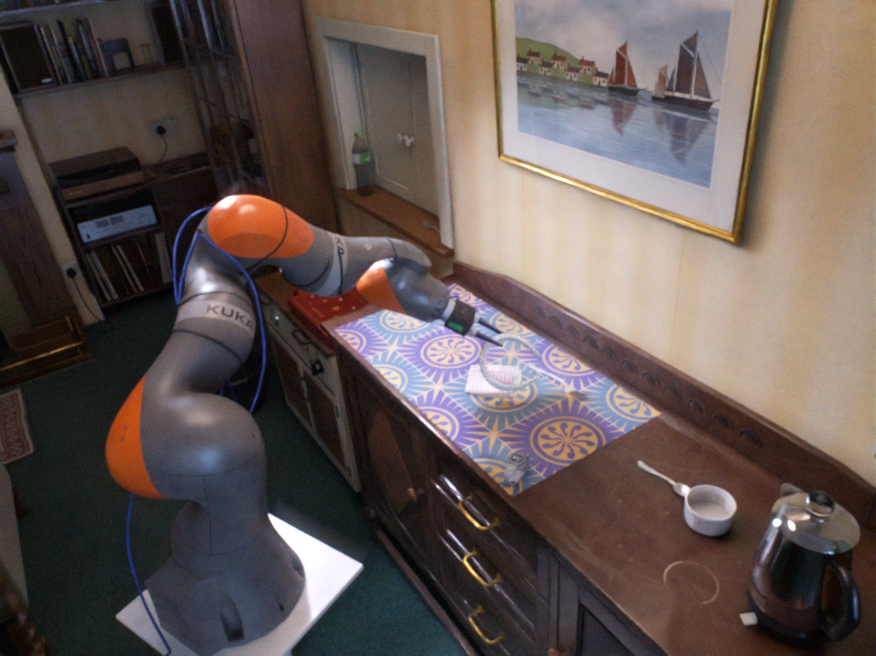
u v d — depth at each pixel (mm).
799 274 1230
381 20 2148
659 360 1563
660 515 1308
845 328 1191
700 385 1474
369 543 2495
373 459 2172
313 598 1277
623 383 1666
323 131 2850
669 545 1247
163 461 1033
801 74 1104
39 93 3585
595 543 1265
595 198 1609
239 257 1270
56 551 2589
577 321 1751
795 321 1270
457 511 1688
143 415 1064
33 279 3776
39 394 3504
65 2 3501
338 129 2683
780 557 1006
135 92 4049
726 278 1369
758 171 1228
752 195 1255
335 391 2330
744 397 1436
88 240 3895
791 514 1000
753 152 1207
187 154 4350
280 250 1290
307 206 2896
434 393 1694
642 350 1603
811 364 1273
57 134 3922
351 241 1454
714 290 1405
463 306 1609
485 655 1893
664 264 1497
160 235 4086
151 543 2583
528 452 1485
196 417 1053
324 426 2609
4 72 3673
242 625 1197
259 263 1302
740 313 1370
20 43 3480
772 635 1073
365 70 2570
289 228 1291
